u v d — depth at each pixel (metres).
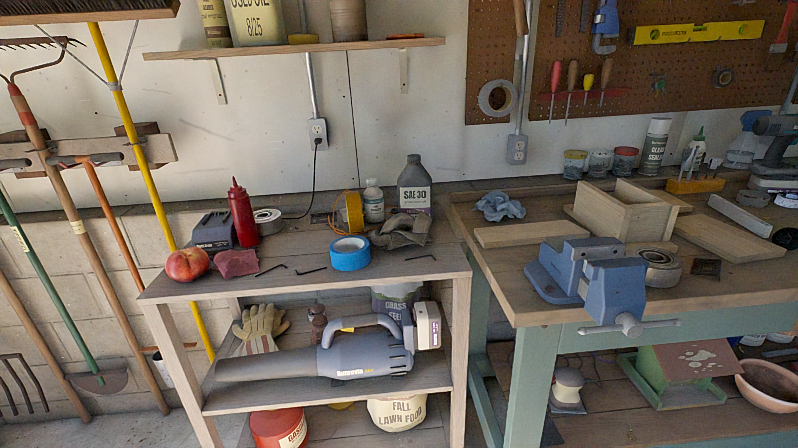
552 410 1.225
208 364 1.543
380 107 1.250
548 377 0.903
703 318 0.859
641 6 1.160
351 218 1.041
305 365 1.051
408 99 1.246
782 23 1.180
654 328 0.860
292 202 1.278
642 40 1.175
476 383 1.377
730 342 1.367
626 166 1.331
